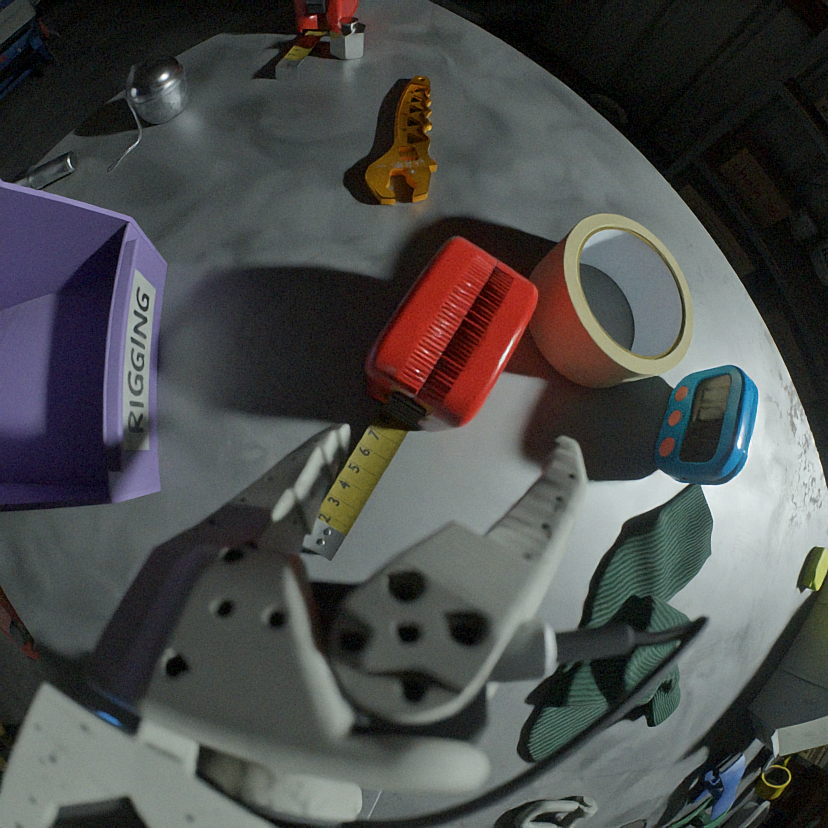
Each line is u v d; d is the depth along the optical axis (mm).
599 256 211
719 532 225
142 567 54
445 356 128
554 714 188
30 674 697
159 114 180
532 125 237
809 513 252
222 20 1117
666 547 204
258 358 191
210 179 196
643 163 252
